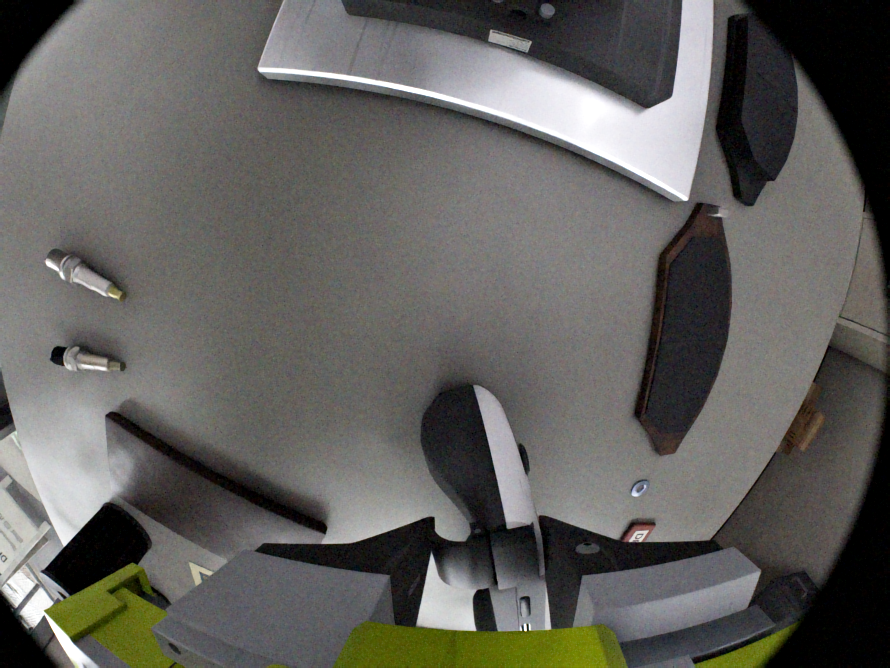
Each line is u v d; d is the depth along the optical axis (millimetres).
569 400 171
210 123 134
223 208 148
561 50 96
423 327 162
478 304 158
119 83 123
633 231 141
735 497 194
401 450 185
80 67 116
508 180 139
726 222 134
